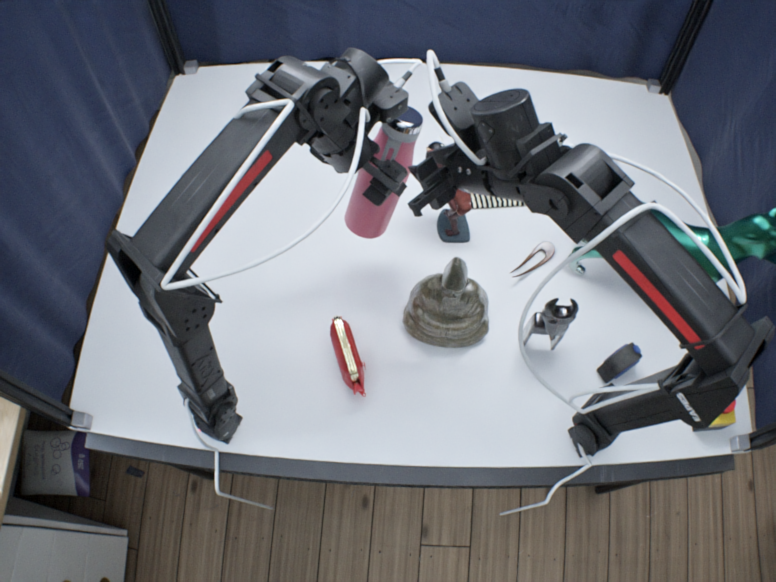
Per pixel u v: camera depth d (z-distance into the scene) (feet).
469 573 4.628
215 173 1.555
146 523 4.783
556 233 3.275
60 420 2.511
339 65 1.842
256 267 3.168
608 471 2.612
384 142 2.310
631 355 2.671
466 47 3.871
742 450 2.582
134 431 2.697
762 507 4.731
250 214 3.344
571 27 3.594
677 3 3.241
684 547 4.612
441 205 2.008
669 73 3.689
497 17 3.598
